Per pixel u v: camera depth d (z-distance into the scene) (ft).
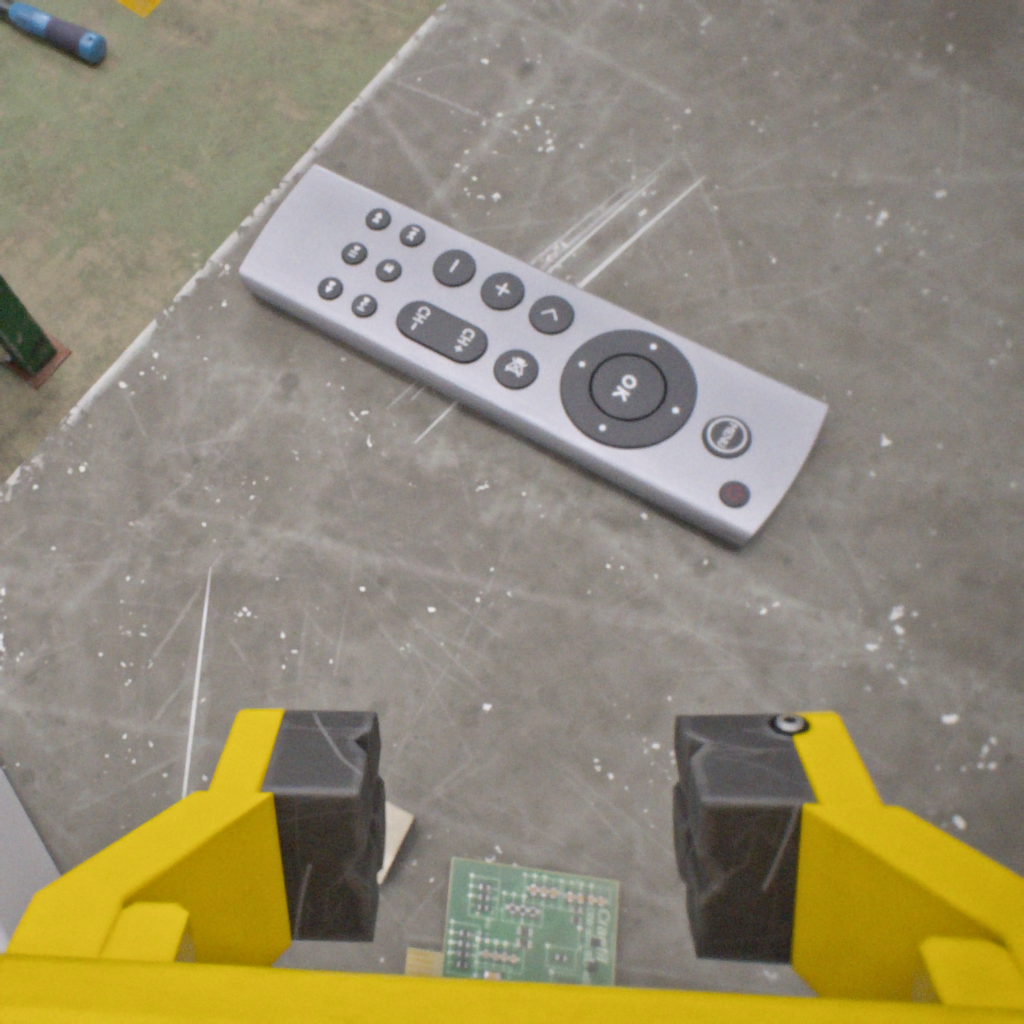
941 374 0.909
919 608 0.859
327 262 0.991
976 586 0.857
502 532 0.930
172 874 0.334
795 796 0.335
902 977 0.308
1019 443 0.883
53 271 4.509
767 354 0.938
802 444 0.874
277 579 0.950
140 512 0.989
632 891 0.833
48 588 0.981
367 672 0.913
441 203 1.031
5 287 3.894
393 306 0.967
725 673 0.868
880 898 0.309
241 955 0.365
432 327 0.952
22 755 0.940
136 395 1.024
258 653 0.933
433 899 0.854
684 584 0.893
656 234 0.987
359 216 0.999
